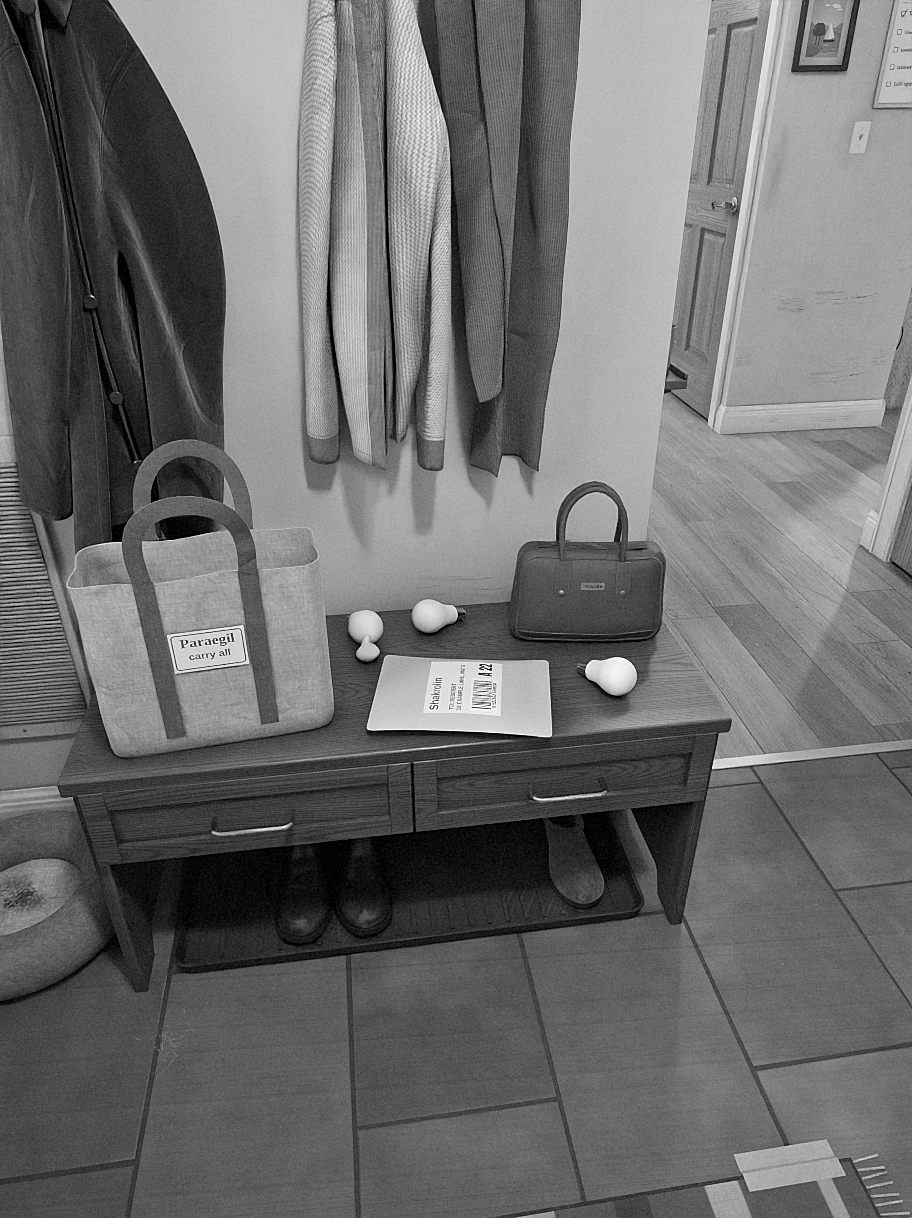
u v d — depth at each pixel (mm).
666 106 1201
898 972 1422
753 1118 1215
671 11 1143
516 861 1630
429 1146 1183
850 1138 1190
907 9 3110
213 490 1264
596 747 1240
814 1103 1233
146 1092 1252
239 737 1202
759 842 1679
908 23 3134
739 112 3498
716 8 3612
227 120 1133
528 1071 1276
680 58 1173
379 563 1504
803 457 3595
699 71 1185
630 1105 1232
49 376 1097
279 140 1153
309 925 1450
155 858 1226
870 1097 1240
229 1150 1180
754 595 2551
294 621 1130
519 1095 1245
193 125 1130
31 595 1417
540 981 1410
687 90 1194
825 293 3615
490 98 1063
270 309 1262
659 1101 1236
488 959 1447
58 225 994
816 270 3559
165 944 1477
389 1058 1295
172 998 1386
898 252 3571
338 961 1446
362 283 1124
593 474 1476
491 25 1032
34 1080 1267
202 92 1113
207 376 1238
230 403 1323
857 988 1395
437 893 1564
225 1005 1374
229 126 1137
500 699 1245
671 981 1409
